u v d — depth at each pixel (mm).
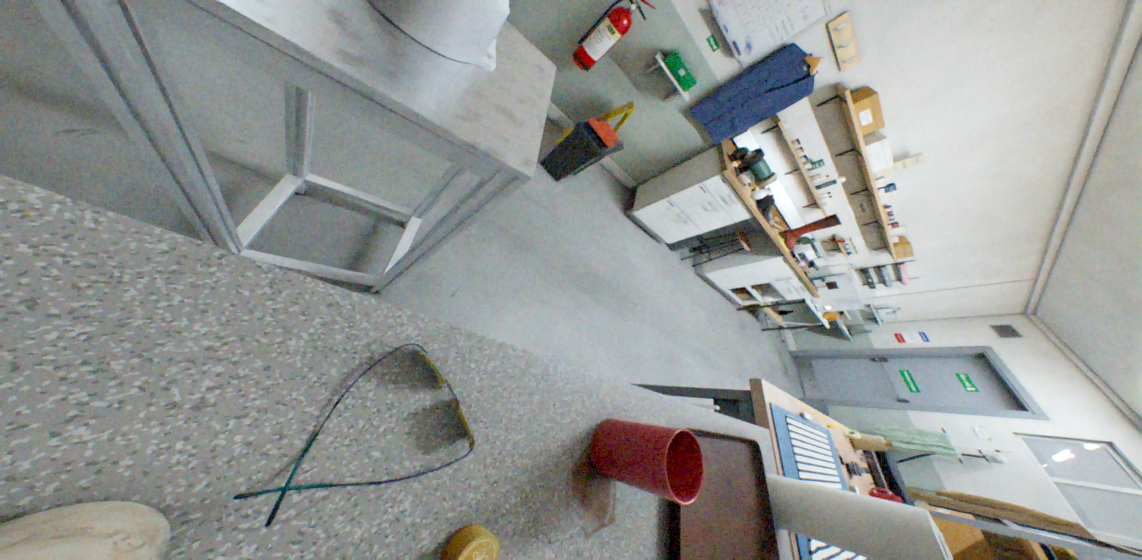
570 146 1753
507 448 265
